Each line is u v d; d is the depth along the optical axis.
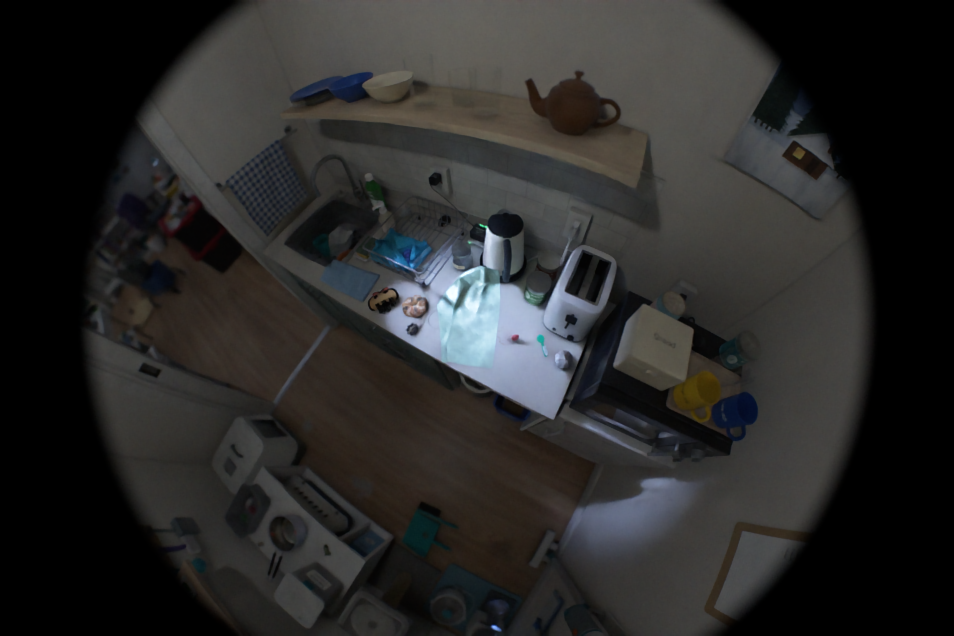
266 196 0.985
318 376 1.778
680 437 0.573
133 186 2.147
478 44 0.514
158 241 2.571
